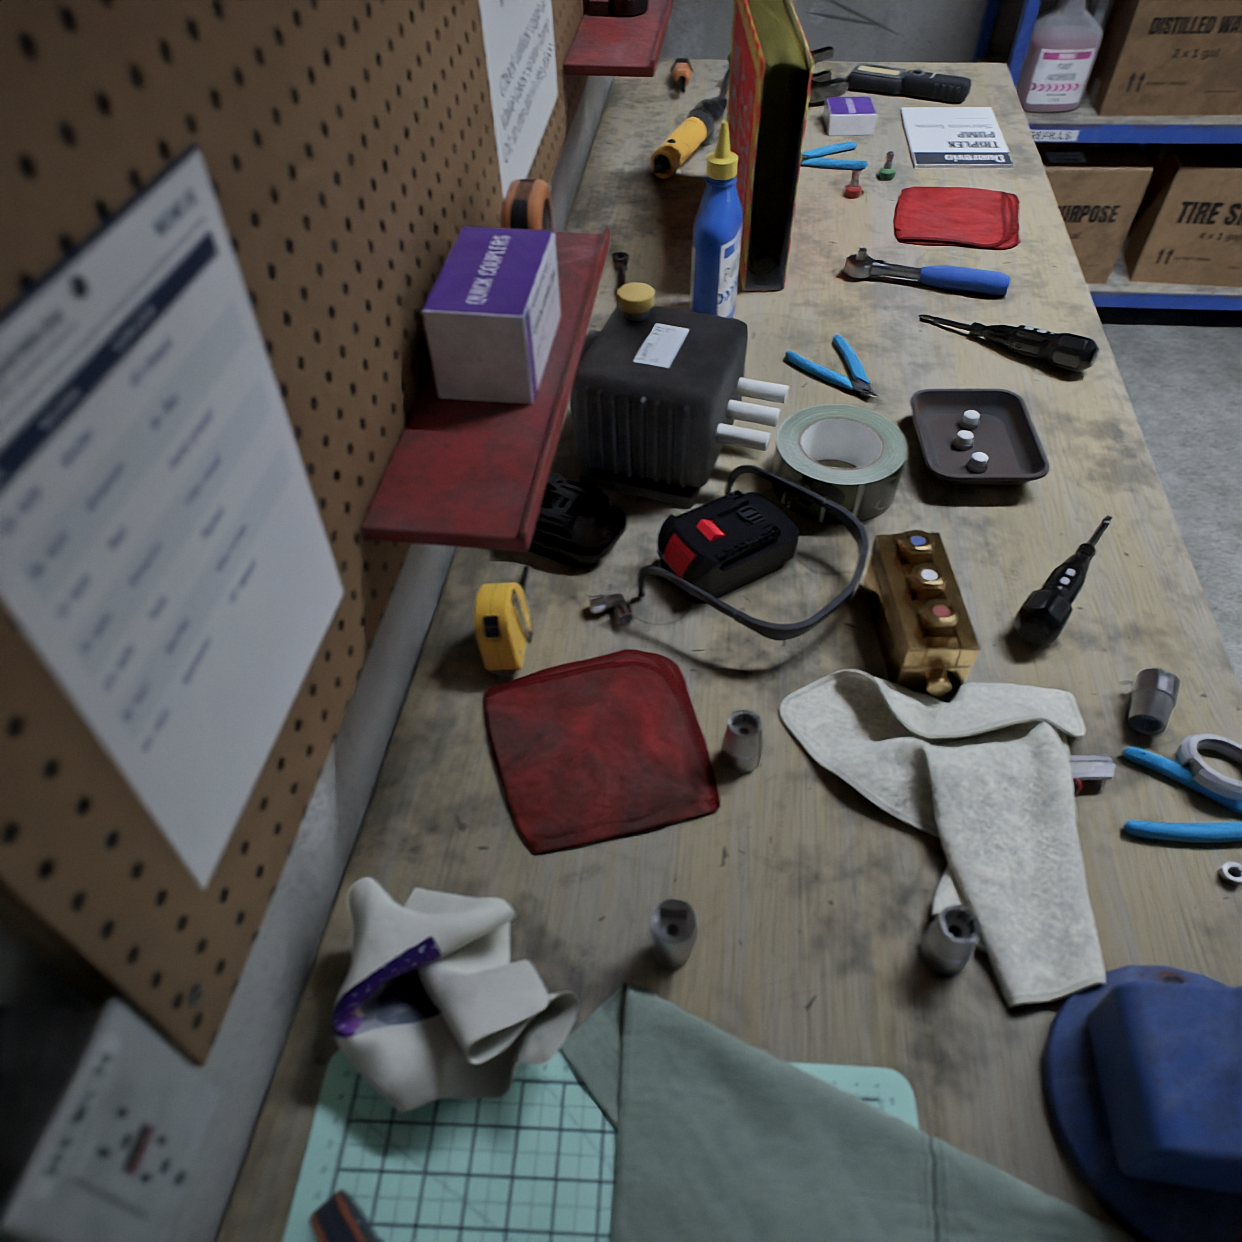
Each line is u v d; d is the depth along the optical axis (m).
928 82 1.577
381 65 0.588
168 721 0.408
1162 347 2.691
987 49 2.644
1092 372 1.079
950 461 0.964
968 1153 0.556
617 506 0.944
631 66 1.124
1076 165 2.489
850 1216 0.536
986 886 0.653
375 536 0.609
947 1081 0.588
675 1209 0.540
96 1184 0.349
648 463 0.931
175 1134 0.399
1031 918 0.647
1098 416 1.025
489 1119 0.576
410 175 0.650
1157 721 0.753
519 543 0.598
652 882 0.677
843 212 1.345
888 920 0.656
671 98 1.626
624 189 1.406
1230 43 2.254
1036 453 0.946
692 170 1.443
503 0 0.850
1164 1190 0.532
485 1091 0.585
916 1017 0.613
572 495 0.898
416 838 0.703
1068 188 2.508
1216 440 2.415
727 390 0.916
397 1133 0.572
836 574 0.877
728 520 0.863
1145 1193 0.534
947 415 1.014
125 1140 0.364
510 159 0.915
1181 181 2.490
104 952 0.380
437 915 0.604
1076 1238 0.528
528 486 0.629
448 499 0.621
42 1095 0.335
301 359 0.507
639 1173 0.552
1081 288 1.197
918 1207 0.539
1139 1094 0.521
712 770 0.737
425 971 0.603
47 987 0.386
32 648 0.325
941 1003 0.619
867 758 0.717
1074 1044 0.586
